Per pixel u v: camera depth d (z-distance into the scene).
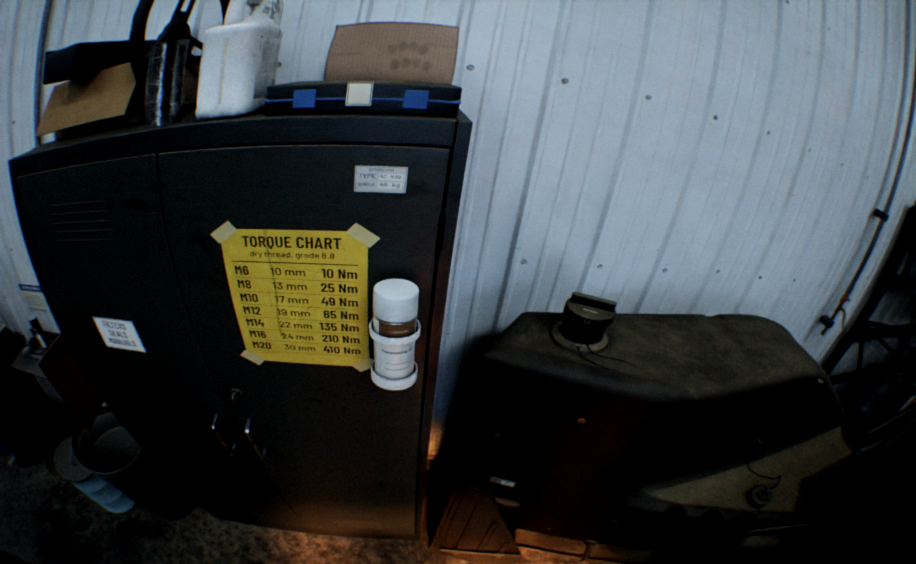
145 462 1.061
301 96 0.495
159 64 0.404
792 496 1.121
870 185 1.198
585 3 0.796
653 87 0.957
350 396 0.838
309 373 0.786
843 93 0.943
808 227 1.296
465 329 1.388
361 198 0.588
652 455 1.020
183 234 0.575
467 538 1.381
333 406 0.854
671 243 1.250
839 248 1.386
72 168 0.449
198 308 0.664
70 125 0.451
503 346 0.974
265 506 1.216
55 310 0.614
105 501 1.047
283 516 1.282
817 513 1.520
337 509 1.227
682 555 1.395
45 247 0.519
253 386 0.798
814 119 0.999
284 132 0.508
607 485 1.116
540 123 0.993
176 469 1.040
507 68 0.906
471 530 1.364
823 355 1.876
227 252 0.606
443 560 1.414
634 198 1.163
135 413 0.841
